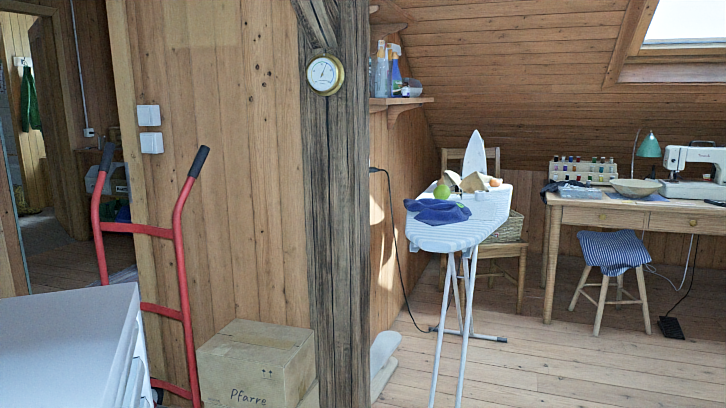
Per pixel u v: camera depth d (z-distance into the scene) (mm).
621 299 2761
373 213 2165
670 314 2722
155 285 1825
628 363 2226
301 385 1430
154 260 1808
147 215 1762
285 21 1415
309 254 1515
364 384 1626
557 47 2277
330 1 1253
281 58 1446
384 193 2317
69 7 3945
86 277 3362
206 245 1705
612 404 1929
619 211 2371
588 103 2685
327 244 1483
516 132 3158
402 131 2581
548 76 2511
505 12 2116
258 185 1574
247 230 1629
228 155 1588
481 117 3049
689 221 2273
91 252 3915
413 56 2549
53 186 4793
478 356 2309
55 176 4507
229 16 1474
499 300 2945
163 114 1643
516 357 2296
